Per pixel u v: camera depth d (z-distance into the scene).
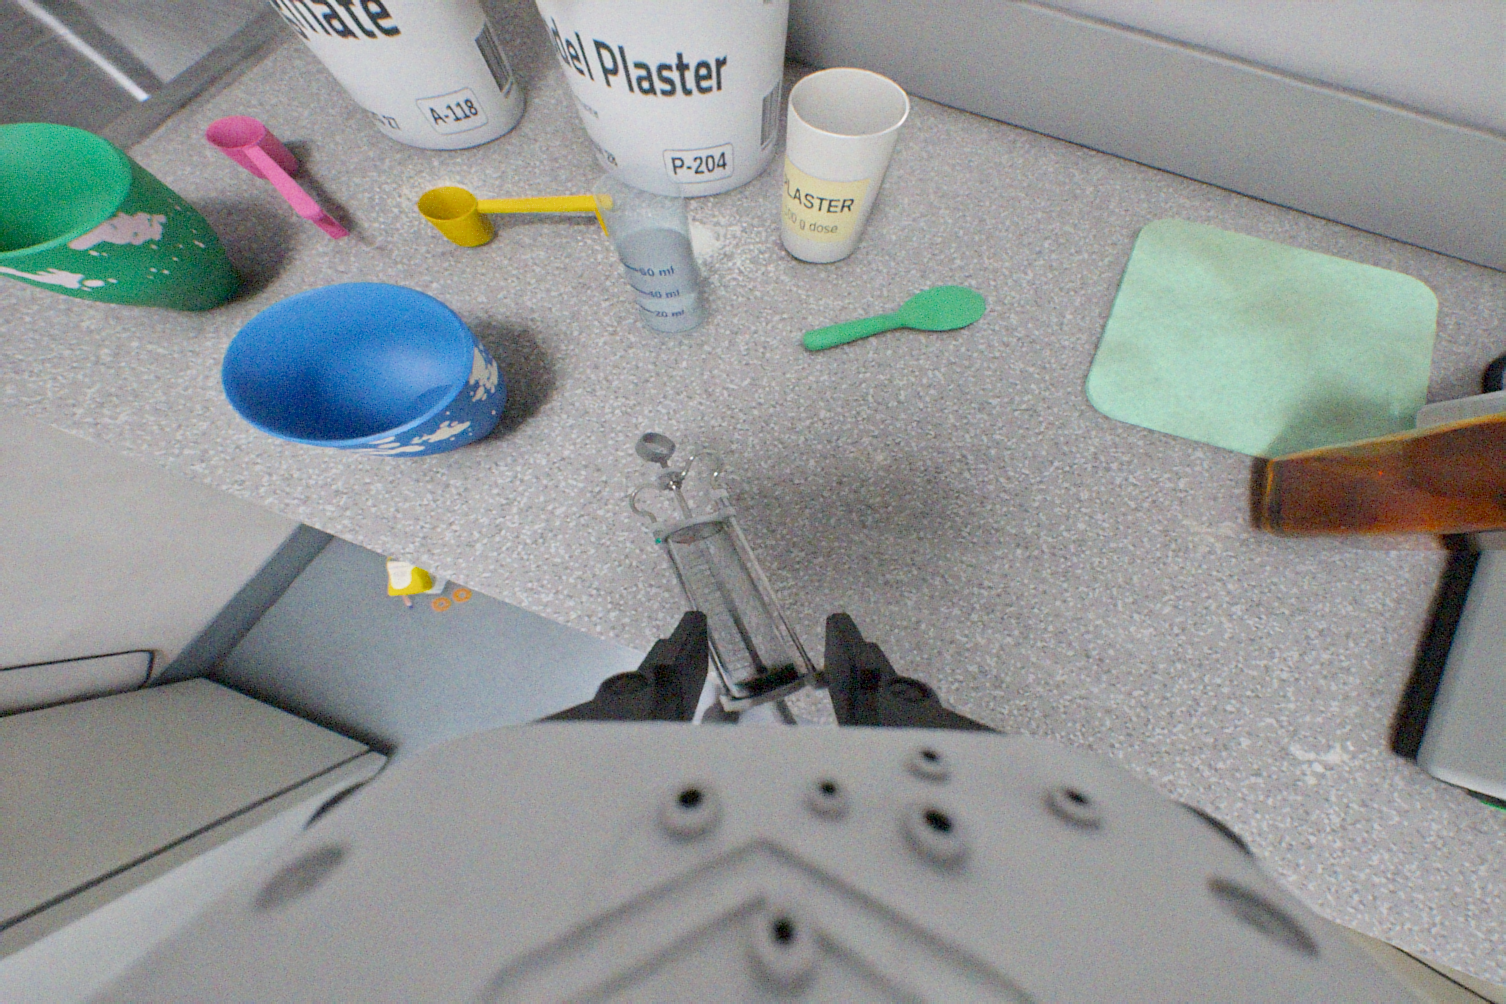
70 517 0.678
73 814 0.618
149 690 0.891
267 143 0.254
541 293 0.259
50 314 0.247
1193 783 0.207
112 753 0.728
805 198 0.224
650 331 0.255
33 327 0.245
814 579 0.224
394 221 0.268
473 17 0.237
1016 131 0.300
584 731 0.052
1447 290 0.278
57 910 0.512
